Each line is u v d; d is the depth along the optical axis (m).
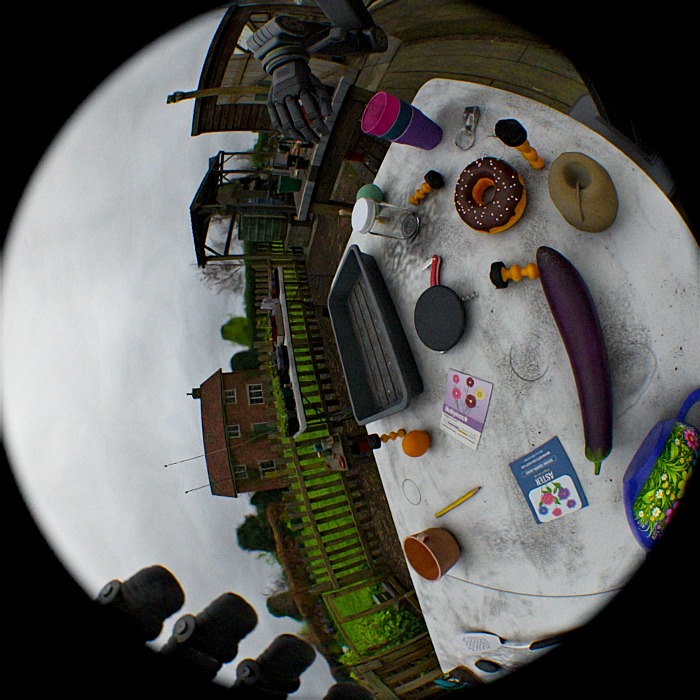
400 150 0.352
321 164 0.815
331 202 1.044
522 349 0.213
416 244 0.366
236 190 3.954
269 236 3.567
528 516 0.172
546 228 0.159
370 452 1.909
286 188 0.944
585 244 0.121
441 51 0.497
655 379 0.057
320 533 2.001
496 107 0.139
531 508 0.171
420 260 0.364
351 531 2.989
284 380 1.914
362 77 1.507
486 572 0.199
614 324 0.106
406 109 0.200
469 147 0.212
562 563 0.089
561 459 0.152
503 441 0.233
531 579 0.117
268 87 1.003
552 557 0.109
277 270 2.384
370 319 0.537
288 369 1.988
